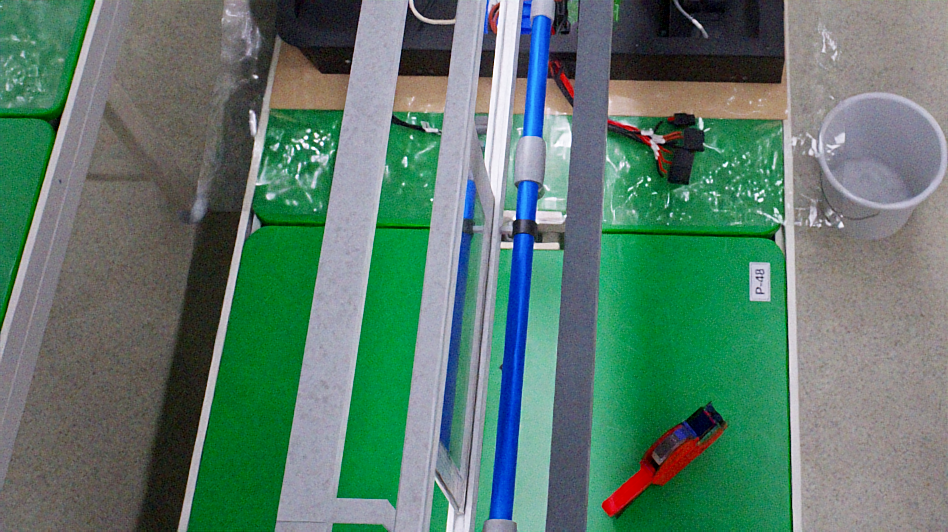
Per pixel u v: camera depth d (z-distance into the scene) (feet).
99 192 10.660
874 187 10.576
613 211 7.654
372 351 7.251
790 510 6.807
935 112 10.934
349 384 3.758
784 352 7.220
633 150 7.851
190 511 6.861
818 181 10.631
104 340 10.036
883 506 9.354
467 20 4.481
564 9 8.116
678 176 7.698
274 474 6.924
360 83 4.230
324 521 3.541
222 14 11.504
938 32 11.323
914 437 9.595
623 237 7.572
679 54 7.788
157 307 10.164
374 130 4.144
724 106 7.981
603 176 3.847
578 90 3.932
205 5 11.553
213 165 10.769
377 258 7.525
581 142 3.844
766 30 7.861
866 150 10.597
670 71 7.956
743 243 7.544
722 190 7.713
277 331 7.315
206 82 11.163
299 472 3.616
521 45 7.829
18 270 7.538
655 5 8.343
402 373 7.187
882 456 9.529
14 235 7.624
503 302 7.384
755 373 7.163
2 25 8.348
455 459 4.420
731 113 7.956
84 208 10.590
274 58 8.224
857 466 9.496
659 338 7.269
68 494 9.464
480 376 4.799
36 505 9.428
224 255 10.372
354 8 8.359
